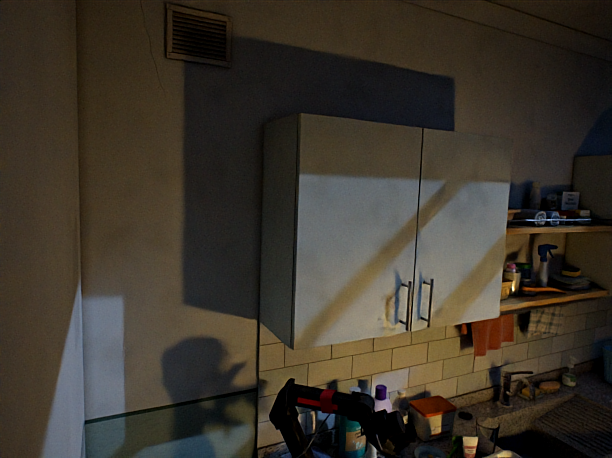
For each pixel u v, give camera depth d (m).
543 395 2.174
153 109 1.286
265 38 1.420
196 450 1.466
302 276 1.239
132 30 1.237
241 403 1.525
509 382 2.043
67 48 0.846
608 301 2.526
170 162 1.326
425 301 1.468
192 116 1.341
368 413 1.192
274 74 1.448
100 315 1.281
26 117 0.368
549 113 2.117
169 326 1.379
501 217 1.597
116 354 1.314
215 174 1.394
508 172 1.588
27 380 0.352
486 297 1.608
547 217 1.879
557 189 2.211
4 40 0.287
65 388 0.690
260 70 1.424
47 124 0.512
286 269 1.285
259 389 1.538
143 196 1.300
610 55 2.276
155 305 1.352
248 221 1.463
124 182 1.272
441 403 1.815
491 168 1.545
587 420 2.020
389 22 1.634
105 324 1.290
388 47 1.644
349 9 1.550
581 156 2.205
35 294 0.402
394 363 1.816
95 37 1.196
